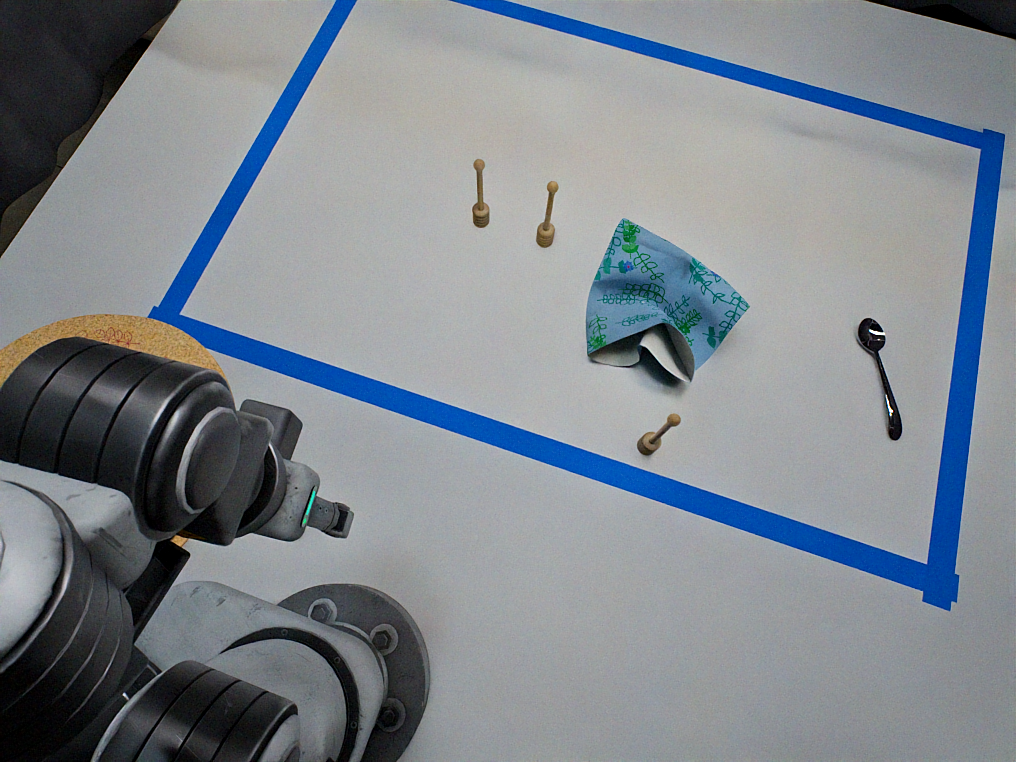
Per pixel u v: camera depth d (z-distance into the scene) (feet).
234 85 2.612
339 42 2.692
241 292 2.297
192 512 0.537
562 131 2.544
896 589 1.970
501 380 2.191
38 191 5.475
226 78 2.624
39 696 0.398
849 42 2.709
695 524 2.032
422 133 2.537
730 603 1.953
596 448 2.113
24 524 0.399
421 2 2.770
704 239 2.382
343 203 2.425
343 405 2.157
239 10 2.748
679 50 2.688
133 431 0.477
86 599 0.422
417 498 2.054
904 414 2.159
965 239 2.389
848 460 2.105
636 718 1.847
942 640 1.922
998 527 2.035
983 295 2.310
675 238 2.383
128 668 0.729
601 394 2.176
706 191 2.453
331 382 2.184
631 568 1.986
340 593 1.812
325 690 1.197
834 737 1.833
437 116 2.565
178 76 2.626
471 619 1.934
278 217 2.403
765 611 1.946
